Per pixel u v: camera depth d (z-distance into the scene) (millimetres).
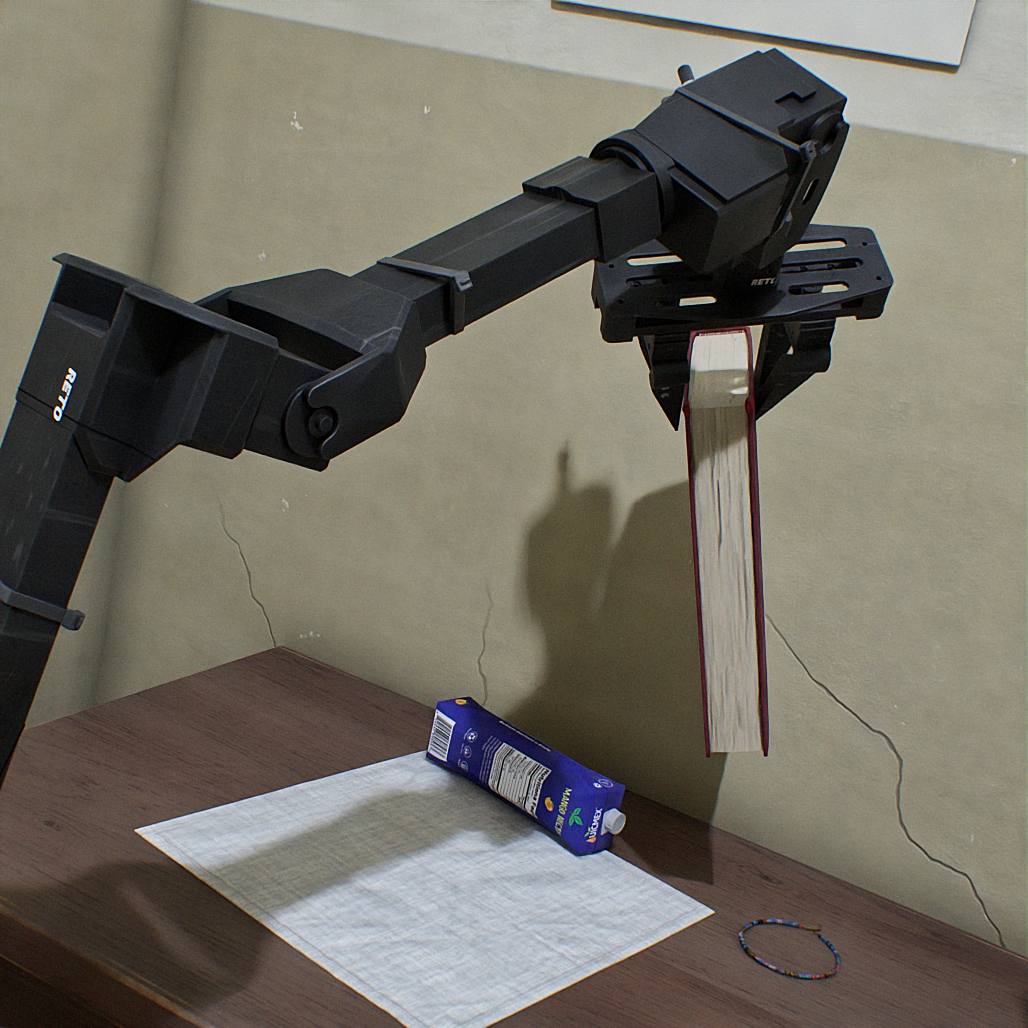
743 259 736
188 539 1356
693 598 1119
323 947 875
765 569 1088
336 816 1031
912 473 1027
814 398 1054
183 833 969
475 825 1058
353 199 1221
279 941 874
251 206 1271
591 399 1139
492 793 1103
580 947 929
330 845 991
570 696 1183
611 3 1082
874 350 1028
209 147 1284
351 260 1229
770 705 1101
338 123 1218
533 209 618
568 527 1163
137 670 1408
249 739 1123
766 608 1092
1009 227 975
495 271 585
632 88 1090
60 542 497
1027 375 981
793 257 789
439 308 572
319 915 907
